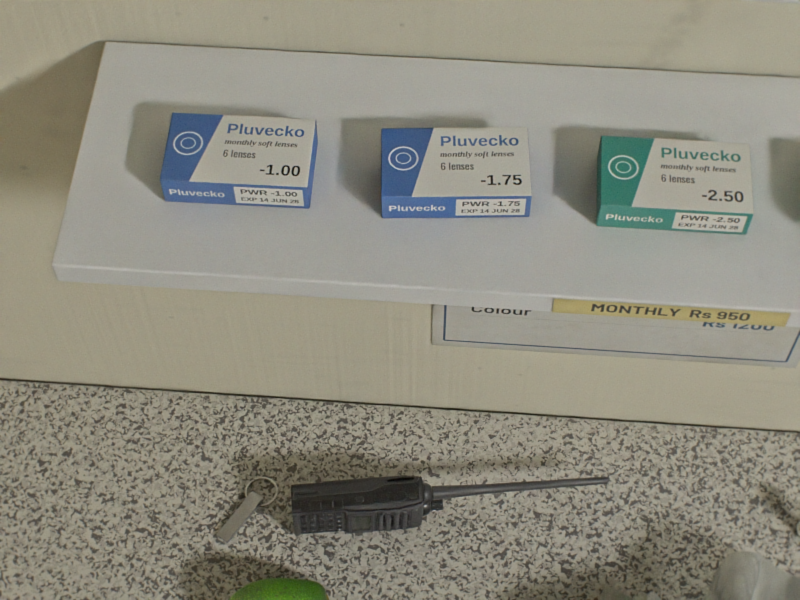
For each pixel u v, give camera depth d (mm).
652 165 830
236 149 841
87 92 969
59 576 1236
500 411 1318
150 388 1338
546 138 869
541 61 904
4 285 1198
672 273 818
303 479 1279
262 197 838
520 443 1293
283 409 1315
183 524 1259
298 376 1293
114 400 1323
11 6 901
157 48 911
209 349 1264
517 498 1266
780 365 1201
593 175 854
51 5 898
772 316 809
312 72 899
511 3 862
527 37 886
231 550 1246
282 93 891
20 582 1234
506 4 863
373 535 1250
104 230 840
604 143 839
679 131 870
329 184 854
